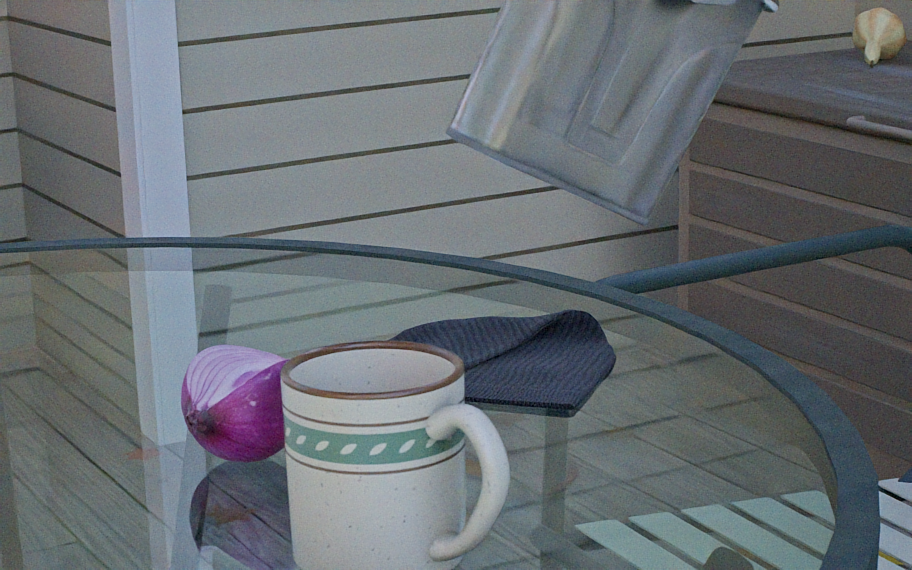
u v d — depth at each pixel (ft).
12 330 4.290
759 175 9.810
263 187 10.501
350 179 10.714
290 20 10.290
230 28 10.157
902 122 8.672
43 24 11.343
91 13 10.485
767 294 9.962
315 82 10.456
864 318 9.240
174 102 10.100
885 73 9.878
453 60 10.779
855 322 9.319
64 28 10.979
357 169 10.715
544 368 3.713
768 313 9.958
